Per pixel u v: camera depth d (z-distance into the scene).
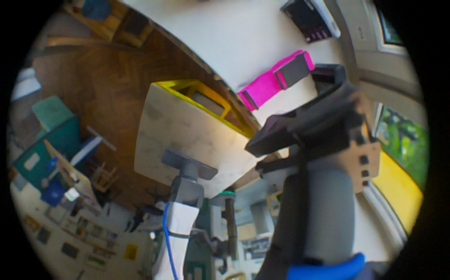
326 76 0.152
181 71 0.801
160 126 0.259
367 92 0.107
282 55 0.158
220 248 1.070
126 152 1.327
